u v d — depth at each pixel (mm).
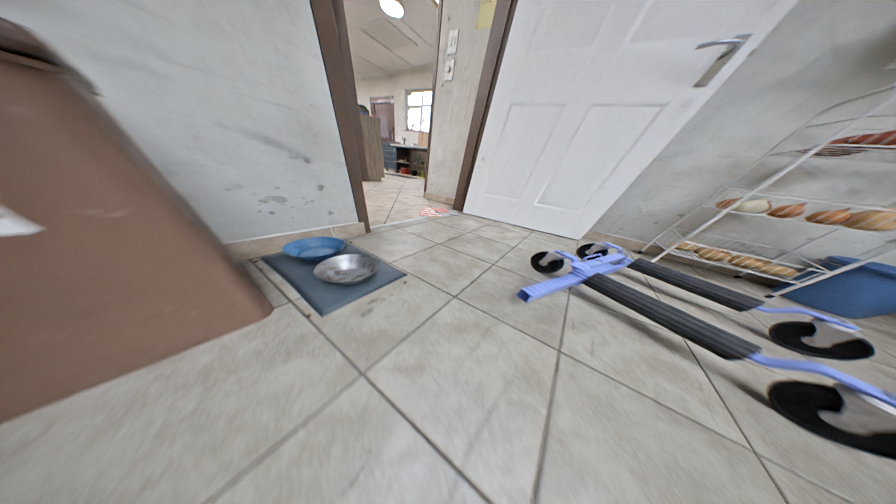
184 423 229
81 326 207
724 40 583
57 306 188
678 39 649
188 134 367
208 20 320
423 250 769
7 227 148
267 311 374
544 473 230
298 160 522
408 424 256
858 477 267
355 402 270
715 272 987
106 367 244
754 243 871
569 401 309
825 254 798
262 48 376
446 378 317
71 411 226
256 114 418
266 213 534
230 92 377
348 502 193
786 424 321
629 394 333
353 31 2801
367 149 2295
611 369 375
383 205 1393
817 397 306
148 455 203
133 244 198
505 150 1099
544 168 1055
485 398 297
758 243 883
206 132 382
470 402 290
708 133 802
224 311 308
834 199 707
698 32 628
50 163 145
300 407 257
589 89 807
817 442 301
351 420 252
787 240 833
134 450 205
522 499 209
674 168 906
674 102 724
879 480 267
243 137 423
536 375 343
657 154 824
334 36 437
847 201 694
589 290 647
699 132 813
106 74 285
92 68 276
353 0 2231
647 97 748
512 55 857
